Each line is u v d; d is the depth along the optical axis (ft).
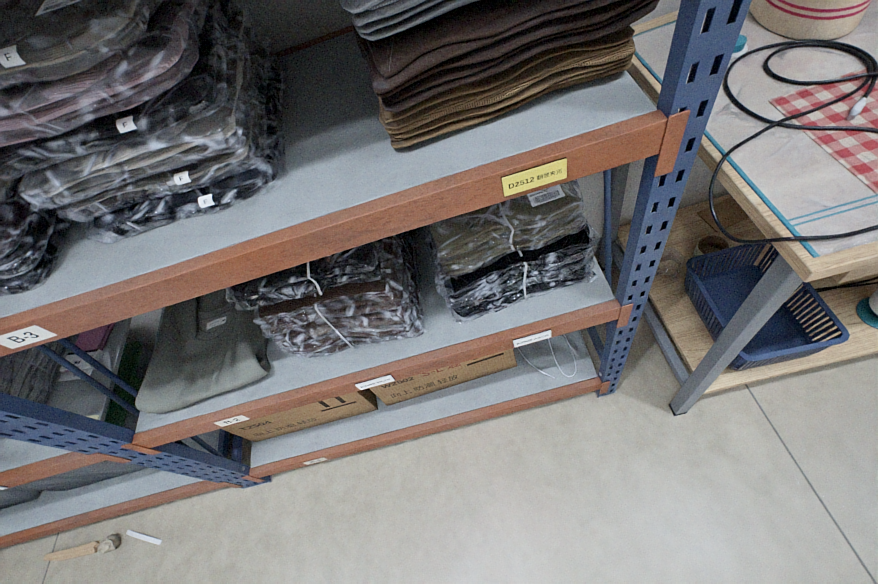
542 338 2.886
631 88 1.712
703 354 3.663
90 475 4.388
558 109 1.750
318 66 2.410
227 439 4.442
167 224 1.974
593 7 1.473
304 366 3.095
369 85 2.181
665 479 3.768
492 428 4.352
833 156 2.011
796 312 3.663
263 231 1.789
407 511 4.134
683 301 3.946
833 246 1.795
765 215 1.943
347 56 2.391
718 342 2.842
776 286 2.140
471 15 1.487
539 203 2.395
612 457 3.956
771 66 2.402
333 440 4.263
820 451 3.619
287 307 2.551
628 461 3.908
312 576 4.035
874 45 2.302
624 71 1.775
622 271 2.549
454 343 2.909
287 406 3.071
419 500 4.160
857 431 3.635
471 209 1.782
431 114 1.732
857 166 1.956
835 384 3.844
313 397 3.025
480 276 2.590
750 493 3.579
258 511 4.474
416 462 4.354
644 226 2.094
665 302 3.982
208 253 1.801
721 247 4.088
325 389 2.959
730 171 2.109
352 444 4.196
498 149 1.710
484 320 2.943
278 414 3.969
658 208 1.999
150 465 3.538
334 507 4.314
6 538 4.565
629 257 2.372
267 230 1.786
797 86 2.284
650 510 3.678
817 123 2.128
